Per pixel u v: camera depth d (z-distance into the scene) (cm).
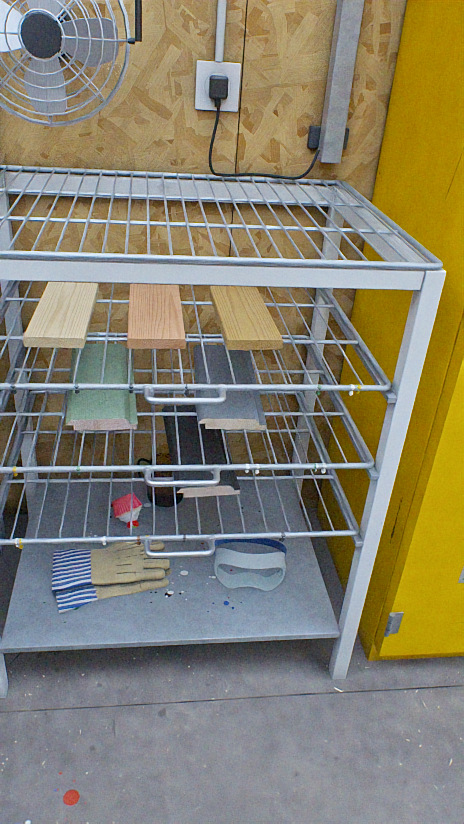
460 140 99.1
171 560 143.9
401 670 139.1
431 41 109.0
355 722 128.0
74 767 116.8
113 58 104.9
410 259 96.6
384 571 130.4
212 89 121.9
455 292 100.6
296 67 124.6
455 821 113.1
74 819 109.3
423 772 120.2
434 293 92.0
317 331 150.1
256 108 127.6
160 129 127.7
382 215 112.4
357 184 137.5
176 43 120.3
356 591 122.5
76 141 127.1
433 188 108.3
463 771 120.9
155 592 135.6
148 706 128.0
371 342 137.8
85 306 115.2
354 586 121.7
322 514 175.7
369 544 116.5
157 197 115.4
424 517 115.0
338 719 128.3
